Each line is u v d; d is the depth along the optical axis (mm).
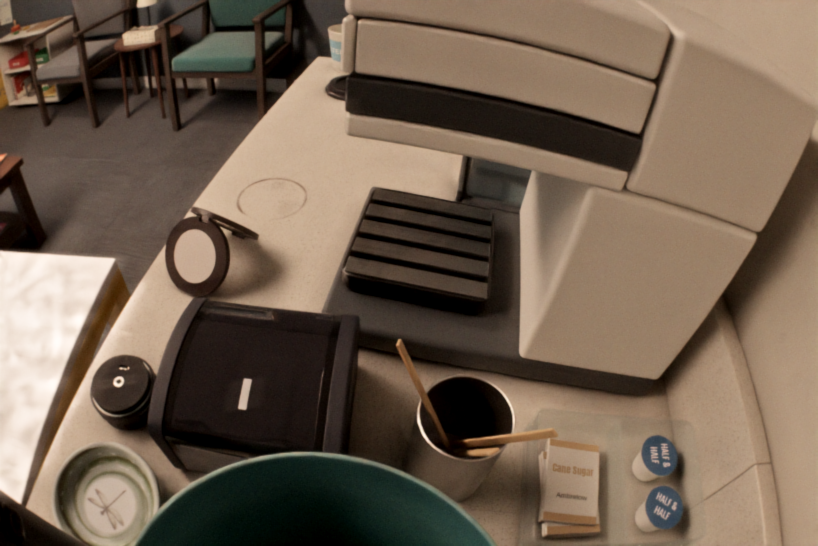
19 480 331
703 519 271
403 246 424
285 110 706
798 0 217
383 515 239
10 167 1375
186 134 2370
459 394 310
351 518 247
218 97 2716
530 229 427
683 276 283
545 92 224
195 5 2159
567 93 222
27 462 348
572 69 212
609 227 272
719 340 320
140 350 378
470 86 231
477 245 434
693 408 338
